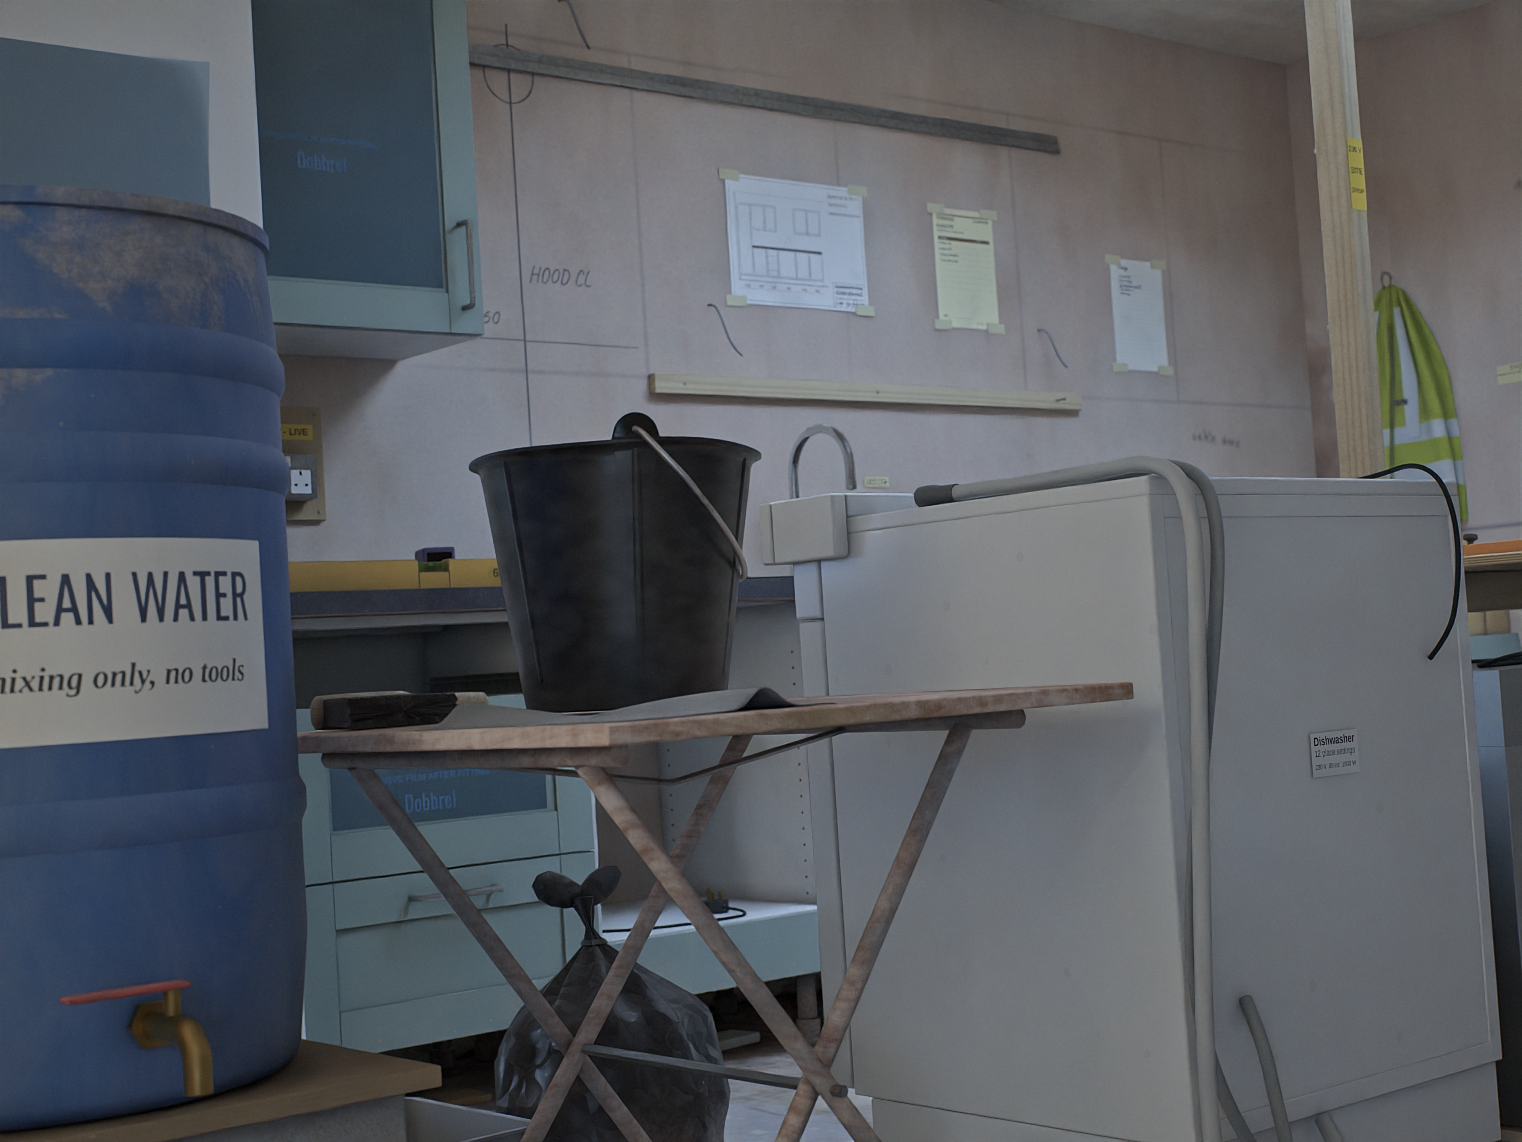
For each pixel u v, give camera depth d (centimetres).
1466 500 586.3
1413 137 597.9
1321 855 246.6
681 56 485.1
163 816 172.0
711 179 488.0
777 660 434.4
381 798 223.7
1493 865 275.4
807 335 503.0
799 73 507.6
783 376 497.3
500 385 447.6
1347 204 358.5
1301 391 623.2
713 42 491.4
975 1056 253.3
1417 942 257.3
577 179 464.1
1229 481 240.8
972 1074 253.7
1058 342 558.2
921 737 259.2
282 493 192.3
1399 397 596.3
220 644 178.4
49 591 168.7
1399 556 260.9
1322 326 622.1
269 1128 177.8
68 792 168.4
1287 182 626.4
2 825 166.0
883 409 516.7
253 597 183.0
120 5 328.7
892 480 516.9
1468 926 264.3
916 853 217.6
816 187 507.9
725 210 489.9
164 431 175.4
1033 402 546.5
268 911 181.7
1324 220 362.0
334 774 352.5
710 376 480.0
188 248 179.5
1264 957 238.7
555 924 377.7
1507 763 273.9
